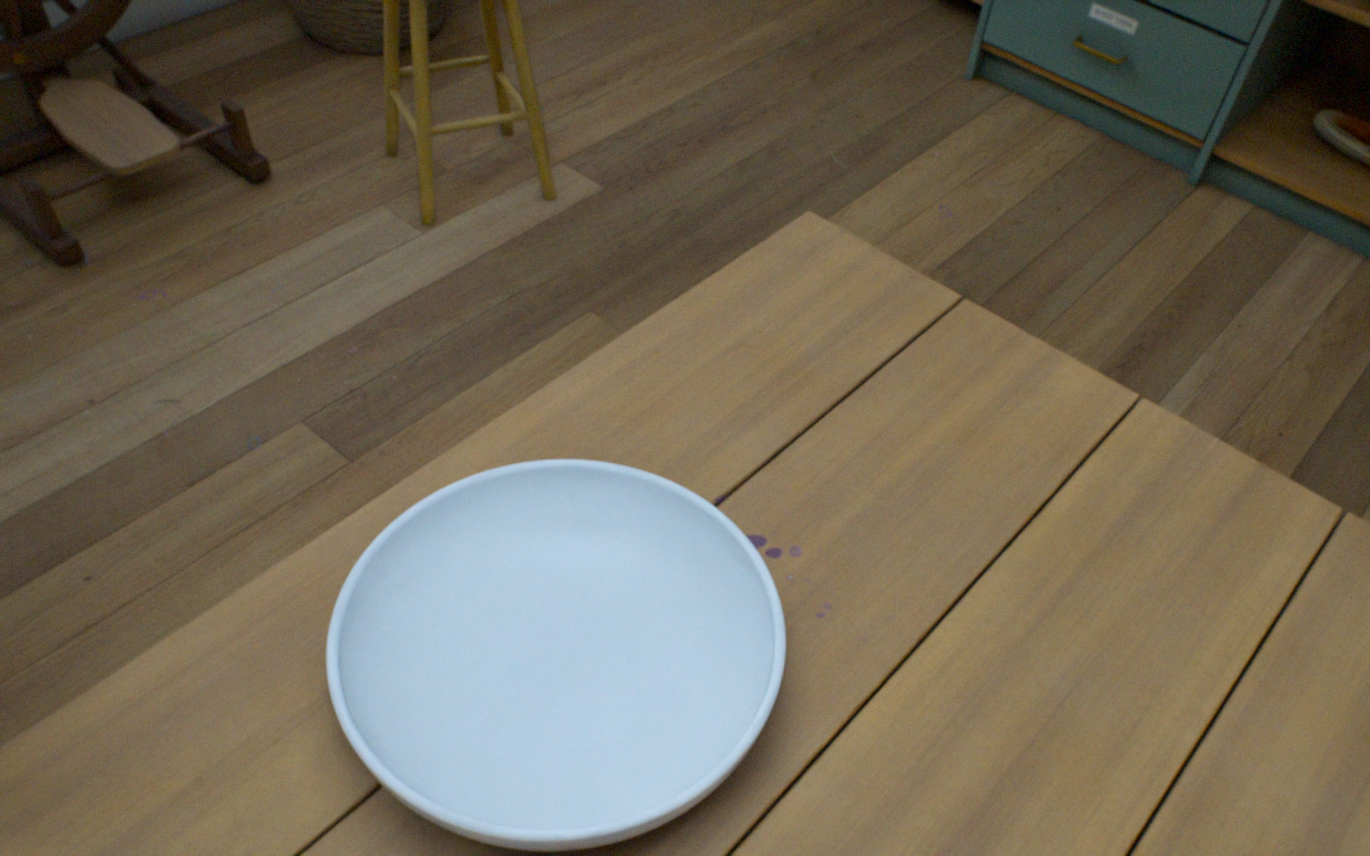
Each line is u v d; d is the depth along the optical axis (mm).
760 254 956
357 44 2473
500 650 663
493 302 2001
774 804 637
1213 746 681
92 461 1682
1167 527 795
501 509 696
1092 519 793
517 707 640
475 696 642
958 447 828
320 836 597
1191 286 2229
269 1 2613
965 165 2439
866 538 763
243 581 1569
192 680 646
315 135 2282
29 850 575
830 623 714
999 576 752
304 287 1979
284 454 1726
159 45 2446
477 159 2282
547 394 823
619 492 702
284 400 1799
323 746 627
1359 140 2473
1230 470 839
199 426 1747
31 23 1985
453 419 1807
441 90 2436
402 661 641
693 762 615
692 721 639
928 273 2176
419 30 1884
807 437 820
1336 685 720
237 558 1593
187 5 2515
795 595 726
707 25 2737
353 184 2187
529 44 2599
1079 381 888
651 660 668
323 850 589
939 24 2855
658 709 647
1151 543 784
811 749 654
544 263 2087
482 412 1823
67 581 1542
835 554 751
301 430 1761
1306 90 2601
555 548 706
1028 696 692
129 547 1588
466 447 782
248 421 1763
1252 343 2128
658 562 703
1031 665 707
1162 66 2364
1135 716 690
